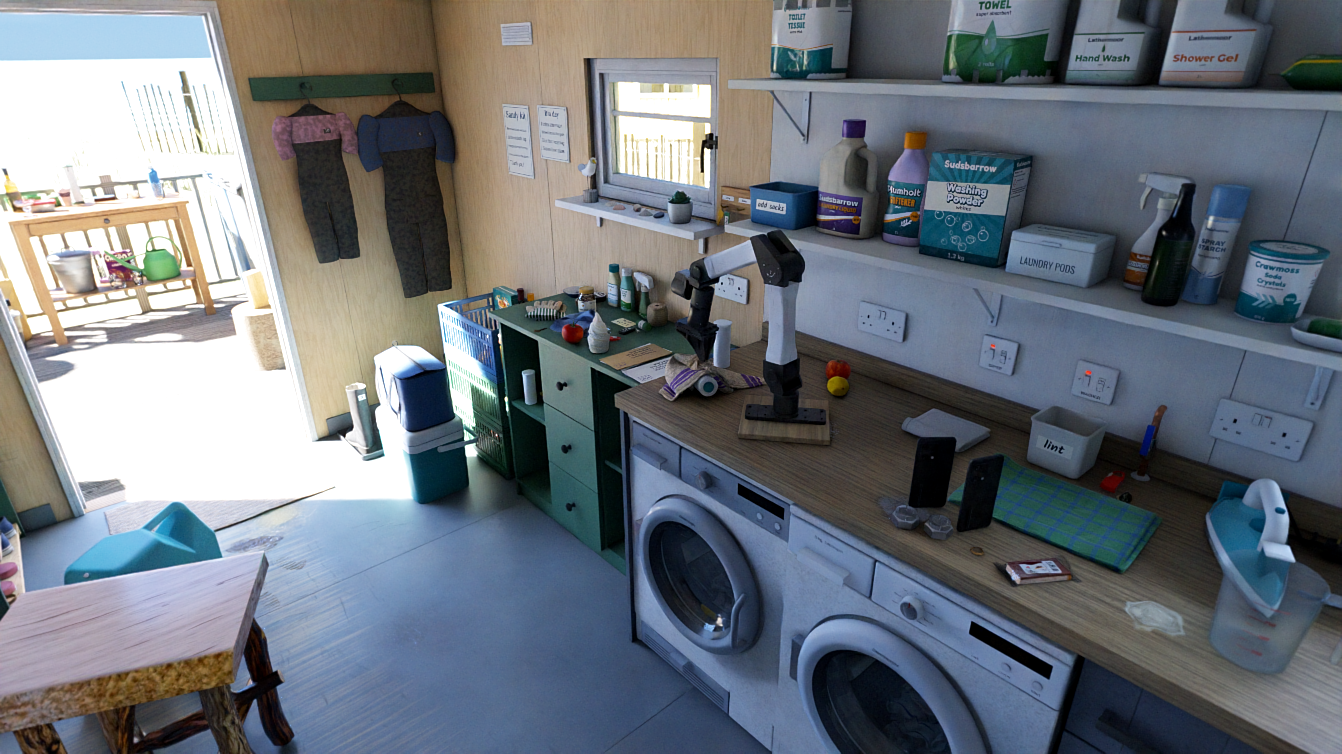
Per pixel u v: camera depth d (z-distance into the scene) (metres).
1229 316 1.311
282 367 4.510
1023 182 1.575
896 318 1.963
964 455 1.674
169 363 4.603
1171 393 1.522
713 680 2.096
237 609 1.669
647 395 1.987
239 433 3.742
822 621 1.643
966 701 1.401
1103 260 1.485
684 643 2.156
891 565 1.435
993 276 1.557
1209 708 1.043
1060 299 1.426
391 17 3.310
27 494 2.944
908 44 1.739
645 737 2.051
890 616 1.477
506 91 3.122
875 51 1.807
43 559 2.815
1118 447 1.614
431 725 2.096
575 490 2.723
